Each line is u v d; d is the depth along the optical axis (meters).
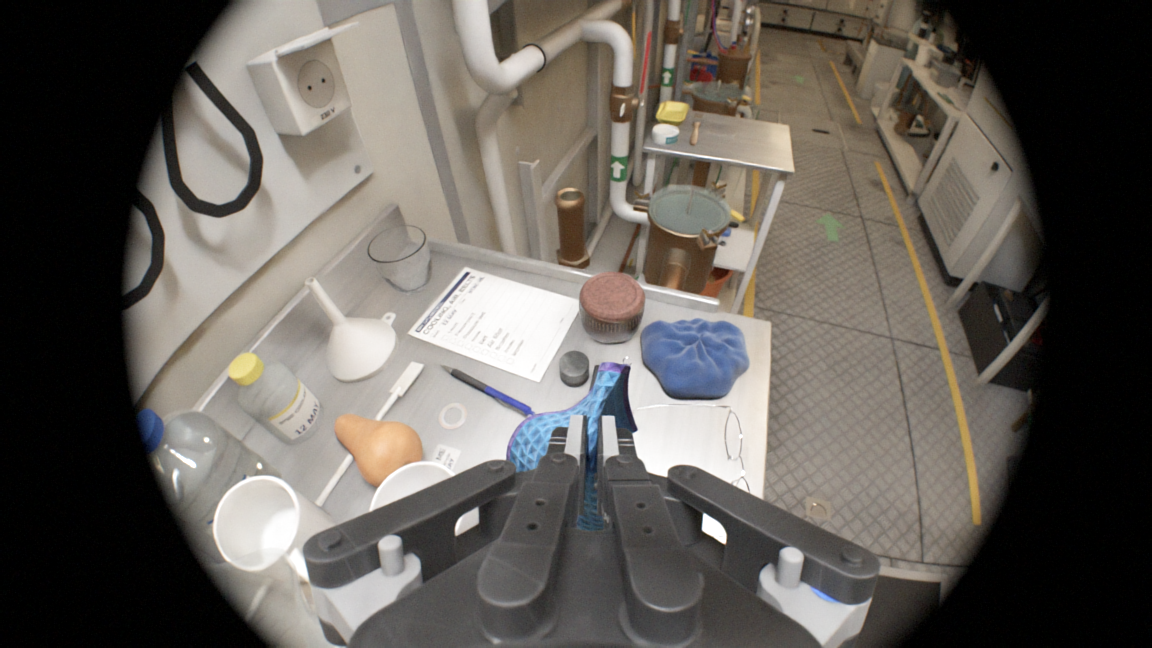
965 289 1.618
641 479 0.112
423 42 0.620
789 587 0.079
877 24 3.656
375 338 0.517
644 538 0.080
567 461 0.123
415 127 0.658
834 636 0.067
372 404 0.488
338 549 0.078
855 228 2.107
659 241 0.945
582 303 0.523
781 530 0.088
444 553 0.097
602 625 0.065
